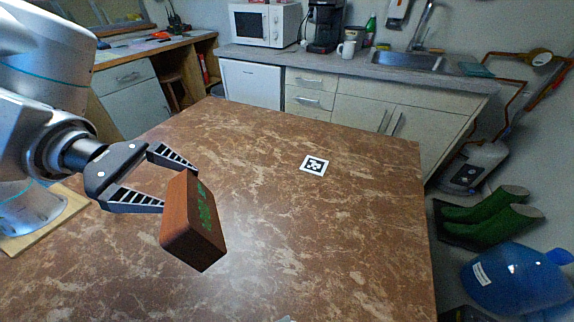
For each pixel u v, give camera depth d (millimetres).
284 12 1373
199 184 319
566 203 1016
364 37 1528
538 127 1309
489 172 1491
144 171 818
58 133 255
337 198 712
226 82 1691
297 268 538
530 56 1218
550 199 1097
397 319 456
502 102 1467
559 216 1029
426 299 484
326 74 1325
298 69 1385
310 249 576
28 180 587
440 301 1079
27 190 579
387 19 1426
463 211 1406
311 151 911
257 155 891
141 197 271
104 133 1662
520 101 1422
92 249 578
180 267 541
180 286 507
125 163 281
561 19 1137
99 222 644
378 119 1361
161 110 1760
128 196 261
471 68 1111
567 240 963
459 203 1555
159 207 266
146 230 622
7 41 270
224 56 1529
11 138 216
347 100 1372
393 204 692
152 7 1959
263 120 1117
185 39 1785
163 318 459
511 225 1124
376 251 571
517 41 1257
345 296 490
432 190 1653
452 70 1163
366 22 1518
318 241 594
